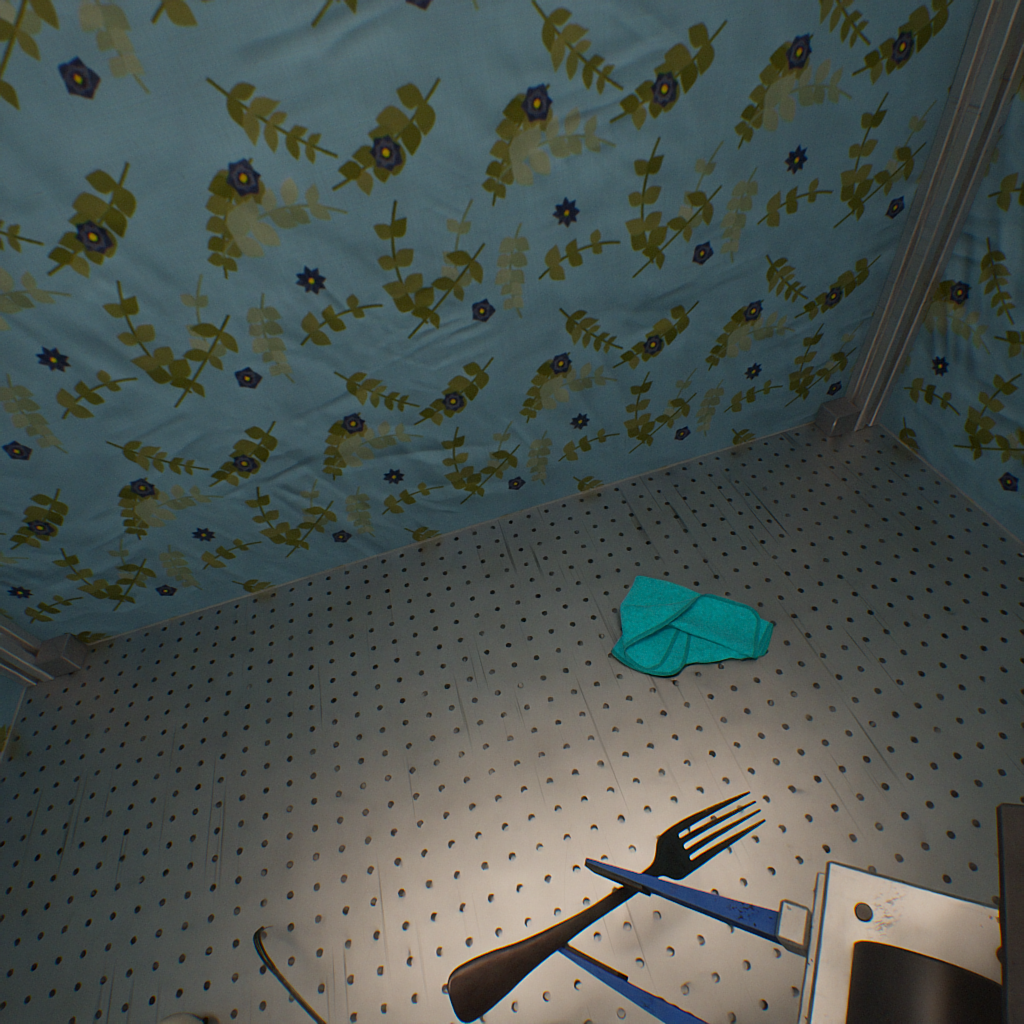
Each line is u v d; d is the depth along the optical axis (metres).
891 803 0.425
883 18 0.399
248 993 0.402
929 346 0.604
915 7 0.397
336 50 0.335
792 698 0.496
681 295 0.540
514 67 0.368
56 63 0.299
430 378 0.532
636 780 0.478
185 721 0.574
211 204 0.378
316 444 0.550
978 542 0.573
